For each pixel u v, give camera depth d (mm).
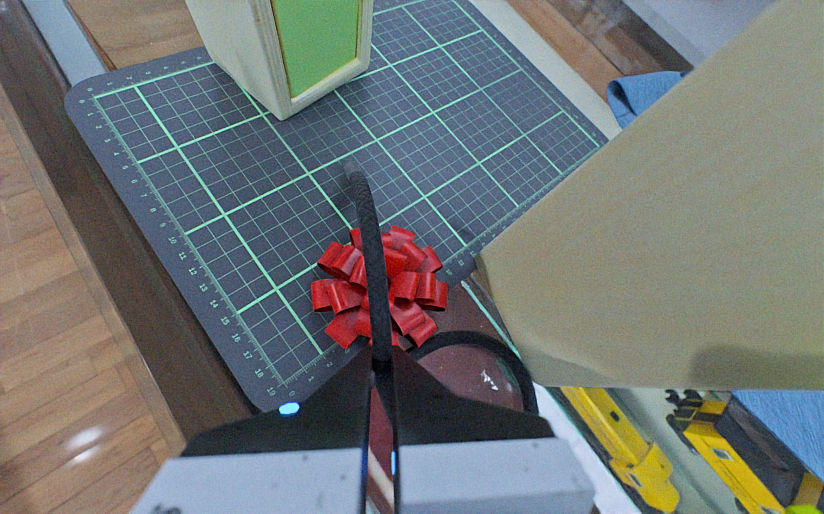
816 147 61
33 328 892
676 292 90
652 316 99
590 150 242
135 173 163
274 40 150
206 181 169
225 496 55
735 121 70
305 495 56
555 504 60
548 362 149
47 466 798
